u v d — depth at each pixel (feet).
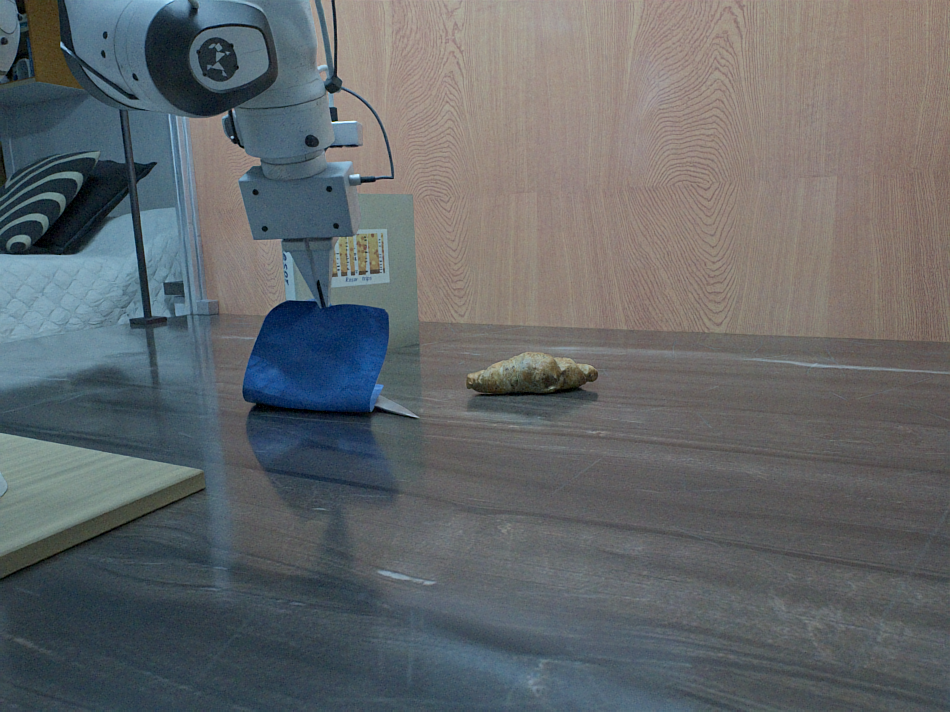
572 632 1.109
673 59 3.883
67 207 7.242
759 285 3.892
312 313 2.572
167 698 0.979
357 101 4.861
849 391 2.591
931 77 3.372
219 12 1.731
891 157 3.504
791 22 3.595
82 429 2.385
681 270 4.070
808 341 3.672
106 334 4.754
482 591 1.242
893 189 3.525
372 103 4.809
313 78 2.048
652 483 1.734
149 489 1.651
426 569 1.329
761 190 3.801
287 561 1.378
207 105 1.794
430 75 4.572
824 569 1.284
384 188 4.888
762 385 2.726
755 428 2.166
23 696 0.993
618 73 4.031
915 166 3.465
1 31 1.401
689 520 1.512
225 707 0.957
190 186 5.665
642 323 4.231
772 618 1.131
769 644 1.062
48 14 8.950
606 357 3.396
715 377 2.890
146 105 1.868
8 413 2.639
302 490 1.757
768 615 1.140
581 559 1.350
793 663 1.015
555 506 1.610
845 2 3.475
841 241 3.671
